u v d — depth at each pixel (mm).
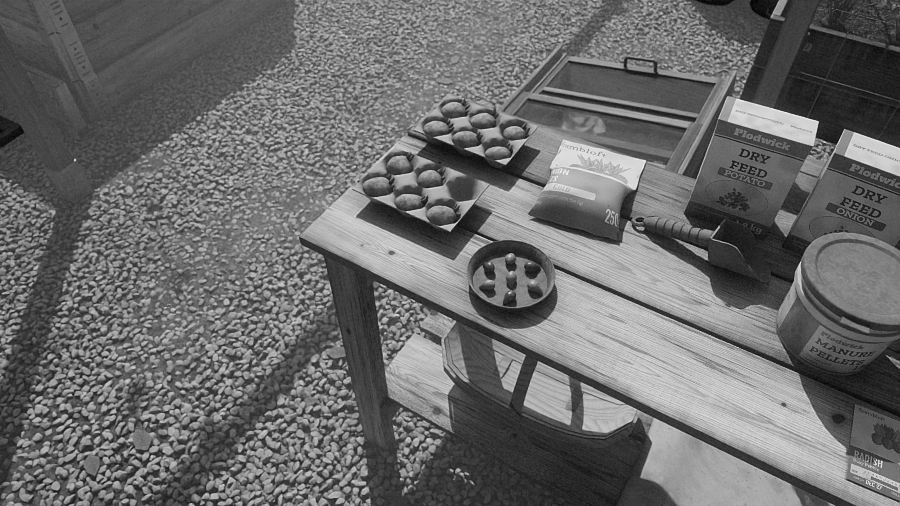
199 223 2081
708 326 891
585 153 1138
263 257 1979
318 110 2506
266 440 1567
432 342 1472
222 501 1475
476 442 1306
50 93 2241
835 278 785
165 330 1792
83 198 2155
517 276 950
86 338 1778
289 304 1862
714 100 1863
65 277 1918
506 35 2859
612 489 1238
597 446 1206
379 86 2598
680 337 879
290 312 1843
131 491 1478
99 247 2000
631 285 941
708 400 814
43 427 1589
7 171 2282
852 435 776
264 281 1905
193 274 1925
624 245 996
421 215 995
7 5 2214
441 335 1484
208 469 1521
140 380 1683
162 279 1913
